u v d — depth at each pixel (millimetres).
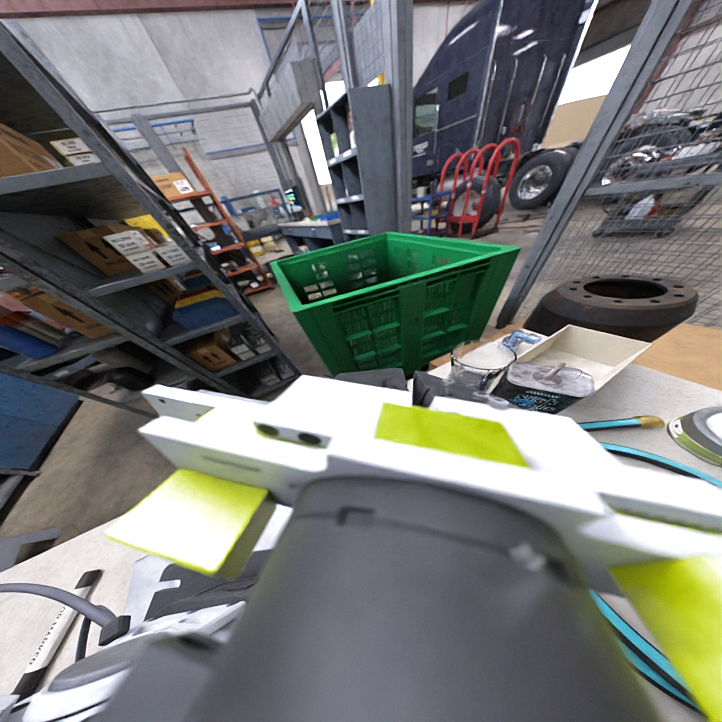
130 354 1267
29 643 210
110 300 896
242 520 51
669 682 130
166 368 1267
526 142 5194
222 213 2973
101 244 875
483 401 77
